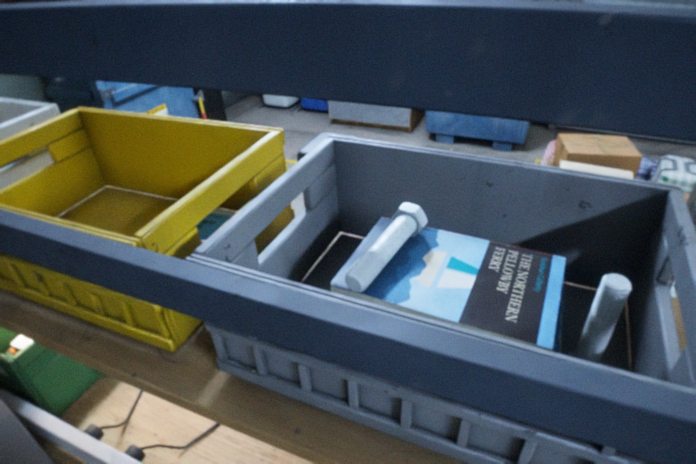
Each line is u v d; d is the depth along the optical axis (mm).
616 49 142
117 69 234
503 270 415
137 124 658
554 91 157
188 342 483
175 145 652
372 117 4280
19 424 714
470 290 395
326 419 401
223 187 481
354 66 182
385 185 548
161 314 432
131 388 962
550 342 341
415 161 514
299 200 3299
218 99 4368
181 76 220
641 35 138
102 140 708
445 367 260
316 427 395
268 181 565
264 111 4924
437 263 428
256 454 830
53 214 685
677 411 217
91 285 446
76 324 511
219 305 319
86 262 365
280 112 4873
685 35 133
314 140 944
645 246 455
